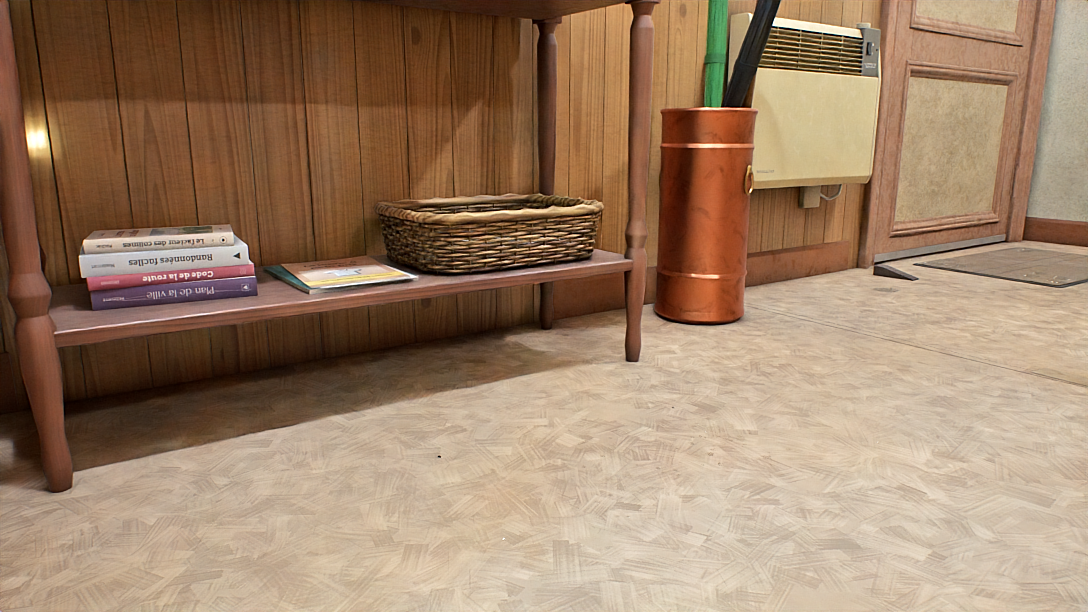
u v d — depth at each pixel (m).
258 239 1.280
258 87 1.233
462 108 1.456
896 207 2.438
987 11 2.542
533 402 1.166
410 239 1.185
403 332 1.474
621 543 0.764
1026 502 0.848
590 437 1.032
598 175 1.681
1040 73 2.784
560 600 0.670
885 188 2.364
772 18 1.463
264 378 1.277
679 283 1.634
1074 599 0.669
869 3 2.134
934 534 0.780
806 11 1.984
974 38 2.504
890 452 0.983
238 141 1.231
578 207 1.254
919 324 1.649
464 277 1.156
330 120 1.312
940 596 0.675
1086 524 0.799
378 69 1.345
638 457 0.968
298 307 0.990
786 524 0.801
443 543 0.764
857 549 0.753
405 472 0.924
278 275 1.143
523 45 1.507
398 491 0.875
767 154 1.852
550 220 1.232
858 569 0.718
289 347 1.347
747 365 1.355
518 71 1.512
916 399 1.181
